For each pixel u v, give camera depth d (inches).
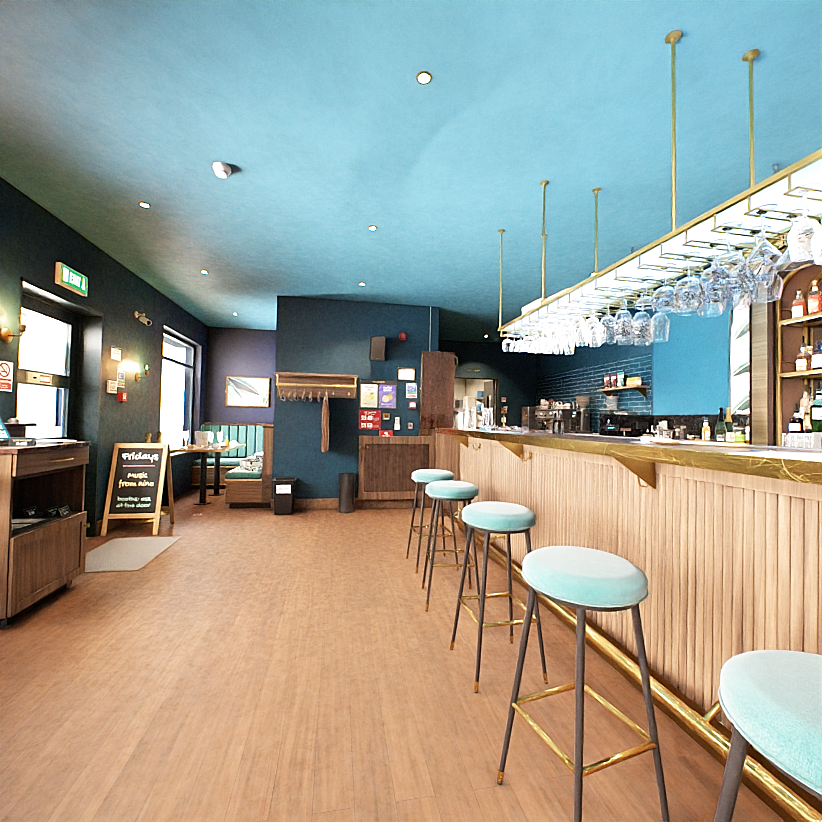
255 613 94.57
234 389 278.27
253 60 69.11
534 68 69.64
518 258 151.33
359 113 80.90
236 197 112.87
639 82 71.94
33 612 92.21
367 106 79.03
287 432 203.05
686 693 60.21
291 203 115.58
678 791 50.21
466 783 50.99
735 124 81.33
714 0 57.46
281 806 47.39
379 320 212.50
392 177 102.25
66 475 108.36
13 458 84.64
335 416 207.46
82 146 92.05
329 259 155.91
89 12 60.96
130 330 173.05
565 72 70.29
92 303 145.62
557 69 69.73
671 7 58.66
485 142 88.64
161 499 158.27
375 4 59.31
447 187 106.17
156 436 200.93
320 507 204.53
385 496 207.78
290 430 203.33
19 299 111.89
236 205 117.16
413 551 142.04
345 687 69.05
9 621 87.08
